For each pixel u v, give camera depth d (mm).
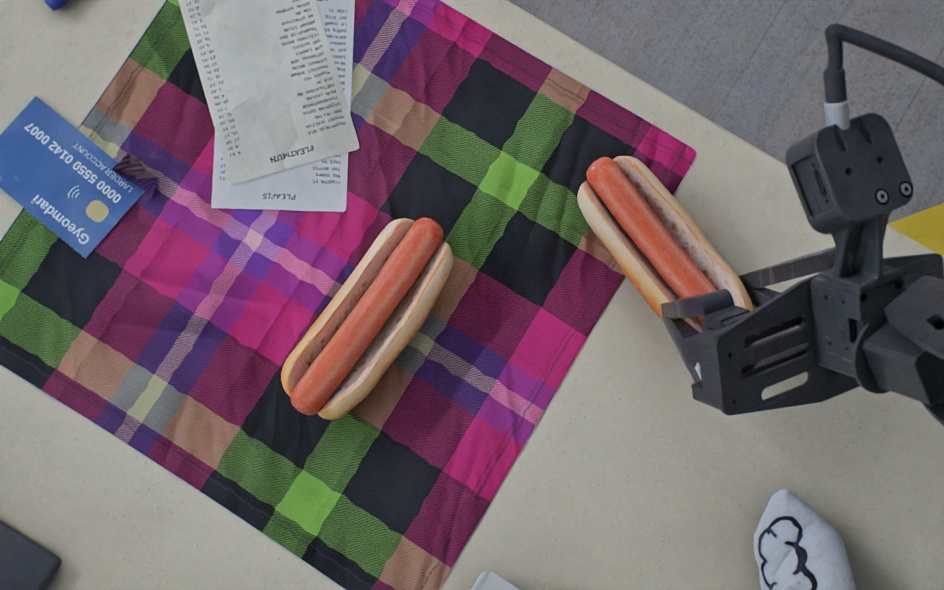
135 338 914
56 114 936
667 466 907
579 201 902
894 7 1874
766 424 912
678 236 910
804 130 1844
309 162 934
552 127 942
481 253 927
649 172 903
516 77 948
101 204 926
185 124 938
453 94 945
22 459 900
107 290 918
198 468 900
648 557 897
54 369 909
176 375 910
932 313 744
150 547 893
